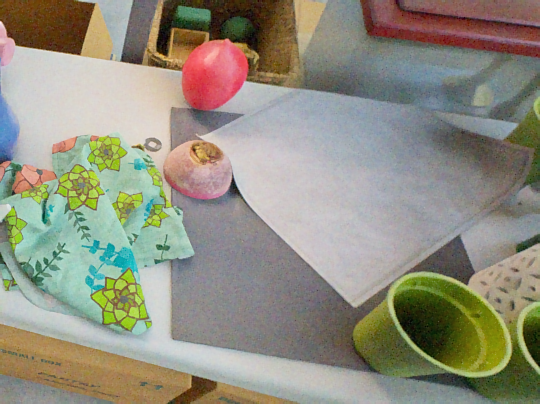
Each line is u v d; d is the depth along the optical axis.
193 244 0.540
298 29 1.861
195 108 0.663
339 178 0.583
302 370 0.462
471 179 0.579
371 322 0.441
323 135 0.622
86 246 0.527
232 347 0.474
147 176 0.555
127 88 0.690
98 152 0.585
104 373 0.915
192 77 0.604
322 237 0.538
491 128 0.625
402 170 0.586
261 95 0.673
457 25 0.593
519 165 0.555
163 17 0.974
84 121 0.657
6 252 0.534
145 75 0.705
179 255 0.521
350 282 0.506
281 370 0.463
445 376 0.452
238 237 0.543
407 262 0.517
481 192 0.568
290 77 0.723
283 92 0.675
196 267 0.524
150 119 0.655
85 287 0.499
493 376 0.419
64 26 1.394
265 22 0.913
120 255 0.512
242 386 0.482
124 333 0.489
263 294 0.503
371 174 0.584
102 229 0.528
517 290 0.443
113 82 0.699
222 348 0.477
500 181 0.569
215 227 0.551
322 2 1.978
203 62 0.590
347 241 0.534
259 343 0.475
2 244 0.540
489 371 0.373
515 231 0.539
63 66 0.722
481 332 0.407
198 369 0.476
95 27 1.275
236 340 0.477
